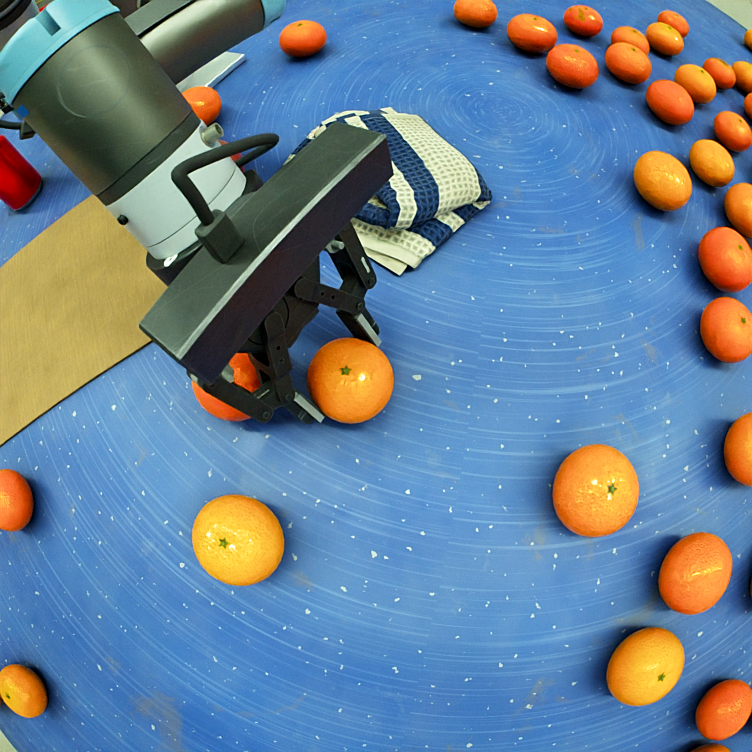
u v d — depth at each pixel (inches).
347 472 13.18
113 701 11.12
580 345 13.86
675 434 12.89
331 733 10.92
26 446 13.84
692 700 10.17
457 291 14.53
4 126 5.96
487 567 12.24
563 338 13.95
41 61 3.76
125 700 11.16
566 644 11.38
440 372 13.84
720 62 16.18
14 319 15.30
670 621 11.21
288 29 16.82
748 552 11.51
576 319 14.10
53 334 14.89
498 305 14.34
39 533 12.90
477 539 12.48
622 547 12.08
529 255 14.79
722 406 13.01
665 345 13.72
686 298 14.15
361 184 6.81
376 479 13.09
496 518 12.61
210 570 10.75
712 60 16.49
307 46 17.34
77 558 12.65
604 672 10.97
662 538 12.03
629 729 10.18
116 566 12.57
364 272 11.54
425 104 17.05
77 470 13.51
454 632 11.75
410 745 10.71
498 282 14.56
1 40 7.44
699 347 13.63
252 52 19.14
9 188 15.38
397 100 17.19
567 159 15.97
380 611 12.04
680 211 15.21
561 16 19.59
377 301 14.56
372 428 13.49
